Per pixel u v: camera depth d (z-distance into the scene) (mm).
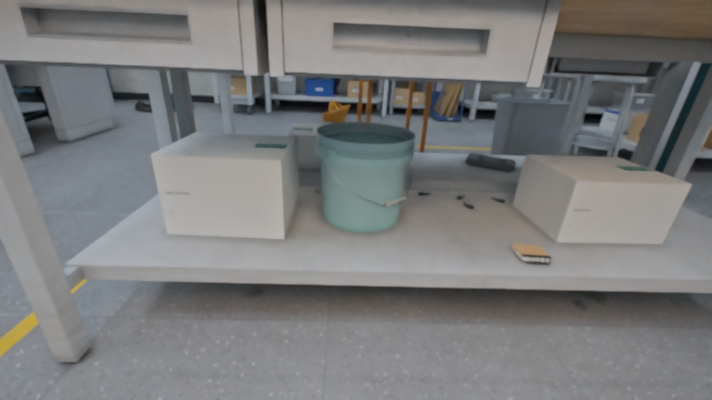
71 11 502
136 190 1713
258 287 1047
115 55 504
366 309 976
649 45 1079
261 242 898
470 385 761
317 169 1483
